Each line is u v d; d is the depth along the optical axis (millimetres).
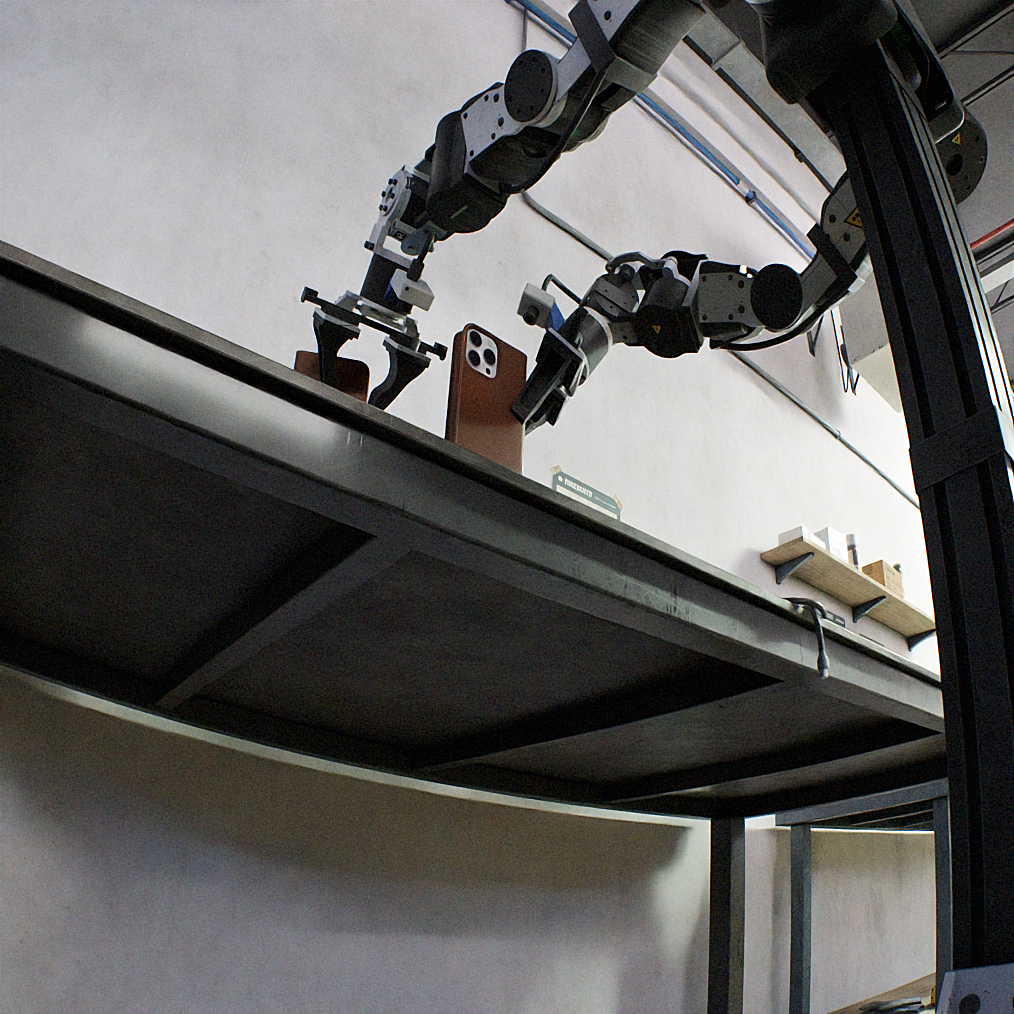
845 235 679
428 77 2592
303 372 814
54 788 1298
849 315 3733
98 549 834
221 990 1391
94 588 955
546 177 2856
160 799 1440
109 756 1395
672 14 533
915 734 1367
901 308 448
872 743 1444
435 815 1850
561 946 1966
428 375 2219
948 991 293
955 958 308
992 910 300
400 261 768
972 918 313
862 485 3958
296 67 2206
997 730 327
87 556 856
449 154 699
